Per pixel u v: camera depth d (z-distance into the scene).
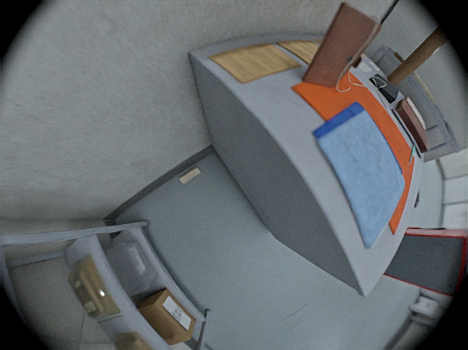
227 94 0.260
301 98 0.228
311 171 0.190
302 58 0.269
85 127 0.252
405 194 0.178
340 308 0.664
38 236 0.140
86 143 0.291
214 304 0.725
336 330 0.582
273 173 0.292
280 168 0.250
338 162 0.186
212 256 0.830
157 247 0.827
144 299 0.569
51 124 0.157
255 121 0.225
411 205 0.174
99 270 0.325
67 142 0.230
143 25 0.153
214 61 0.250
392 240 0.155
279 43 0.288
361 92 0.253
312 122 0.214
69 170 0.294
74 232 0.285
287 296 0.741
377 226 0.158
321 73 0.205
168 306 0.514
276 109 0.217
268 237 0.870
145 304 0.480
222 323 0.673
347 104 0.231
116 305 0.289
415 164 0.208
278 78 0.241
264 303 0.729
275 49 0.275
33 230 0.209
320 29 0.351
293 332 0.627
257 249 0.848
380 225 0.159
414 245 0.455
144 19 0.143
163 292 0.579
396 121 0.246
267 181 0.354
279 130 0.206
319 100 0.225
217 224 0.889
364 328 0.524
